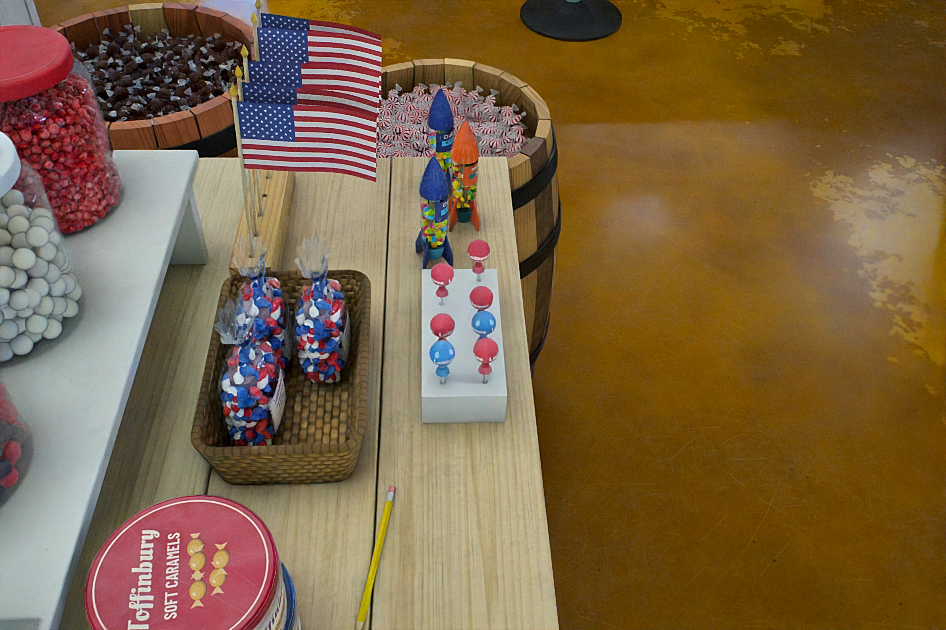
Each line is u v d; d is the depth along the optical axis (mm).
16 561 689
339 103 995
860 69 3154
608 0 3478
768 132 2856
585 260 2397
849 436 2001
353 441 871
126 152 1069
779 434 2000
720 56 3192
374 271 1155
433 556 869
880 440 1995
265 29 1062
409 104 1675
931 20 3432
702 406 2051
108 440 774
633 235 2476
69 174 917
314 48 1085
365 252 1181
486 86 1745
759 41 3278
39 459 756
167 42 1624
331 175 1298
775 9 3462
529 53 3170
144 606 666
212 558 695
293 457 875
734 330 2226
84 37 1629
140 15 1654
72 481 741
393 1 3423
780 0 3518
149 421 975
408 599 837
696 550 1788
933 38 3330
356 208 1246
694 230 2498
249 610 666
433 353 922
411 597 838
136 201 1004
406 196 1268
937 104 3003
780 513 1854
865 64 3180
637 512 1846
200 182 1278
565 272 2361
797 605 1710
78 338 855
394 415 990
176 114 1401
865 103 2995
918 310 2295
